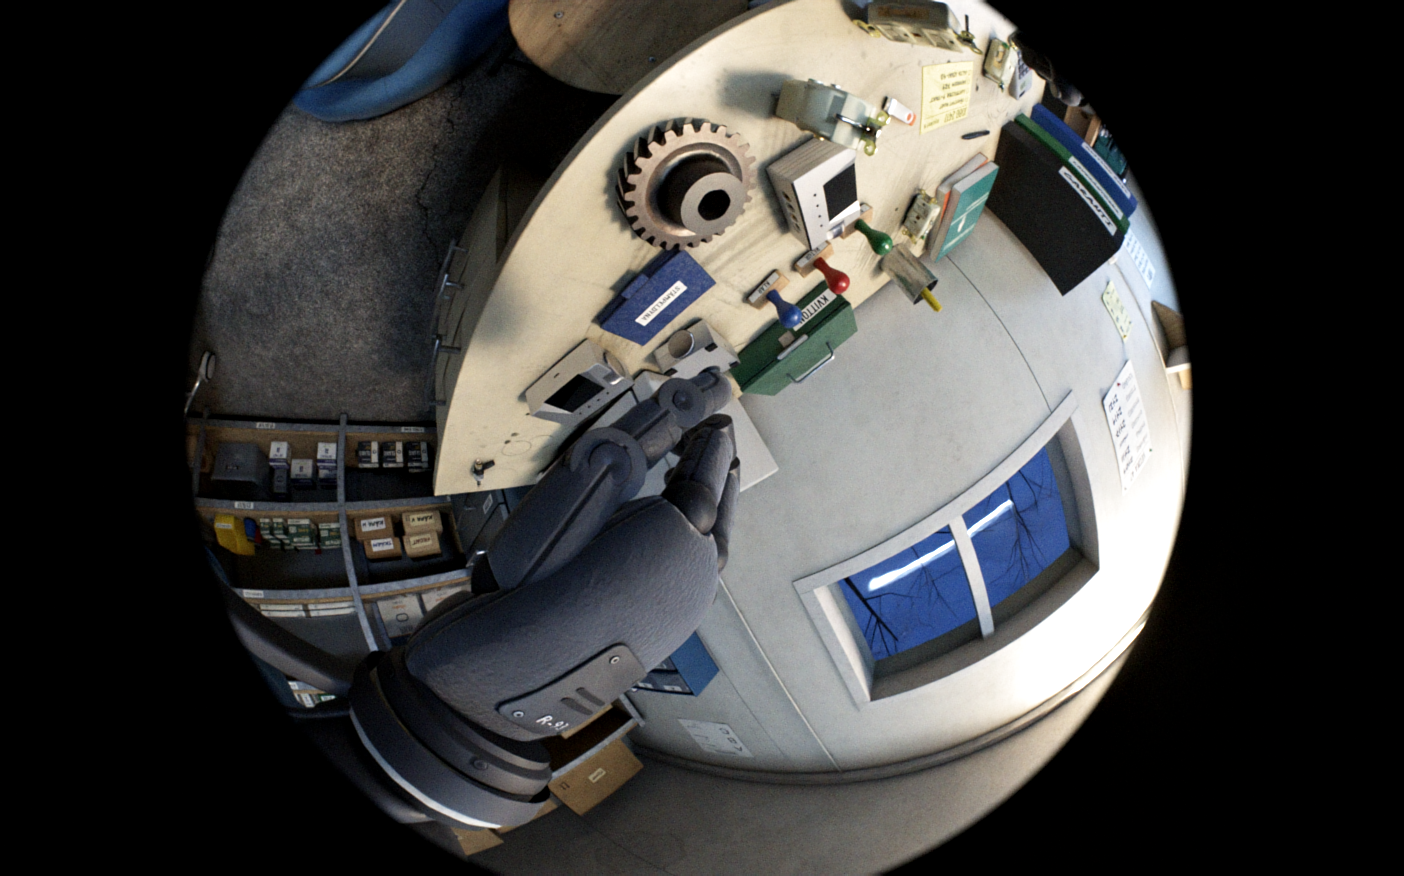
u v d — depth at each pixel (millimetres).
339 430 637
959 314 431
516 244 161
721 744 668
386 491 989
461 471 374
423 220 463
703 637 769
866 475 559
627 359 361
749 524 714
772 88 114
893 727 346
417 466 1032
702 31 148
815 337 428
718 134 131
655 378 398
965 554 431
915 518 482
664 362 363
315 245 215
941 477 456
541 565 54
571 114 450
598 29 115
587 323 271
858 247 353
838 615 609
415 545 789
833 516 594
